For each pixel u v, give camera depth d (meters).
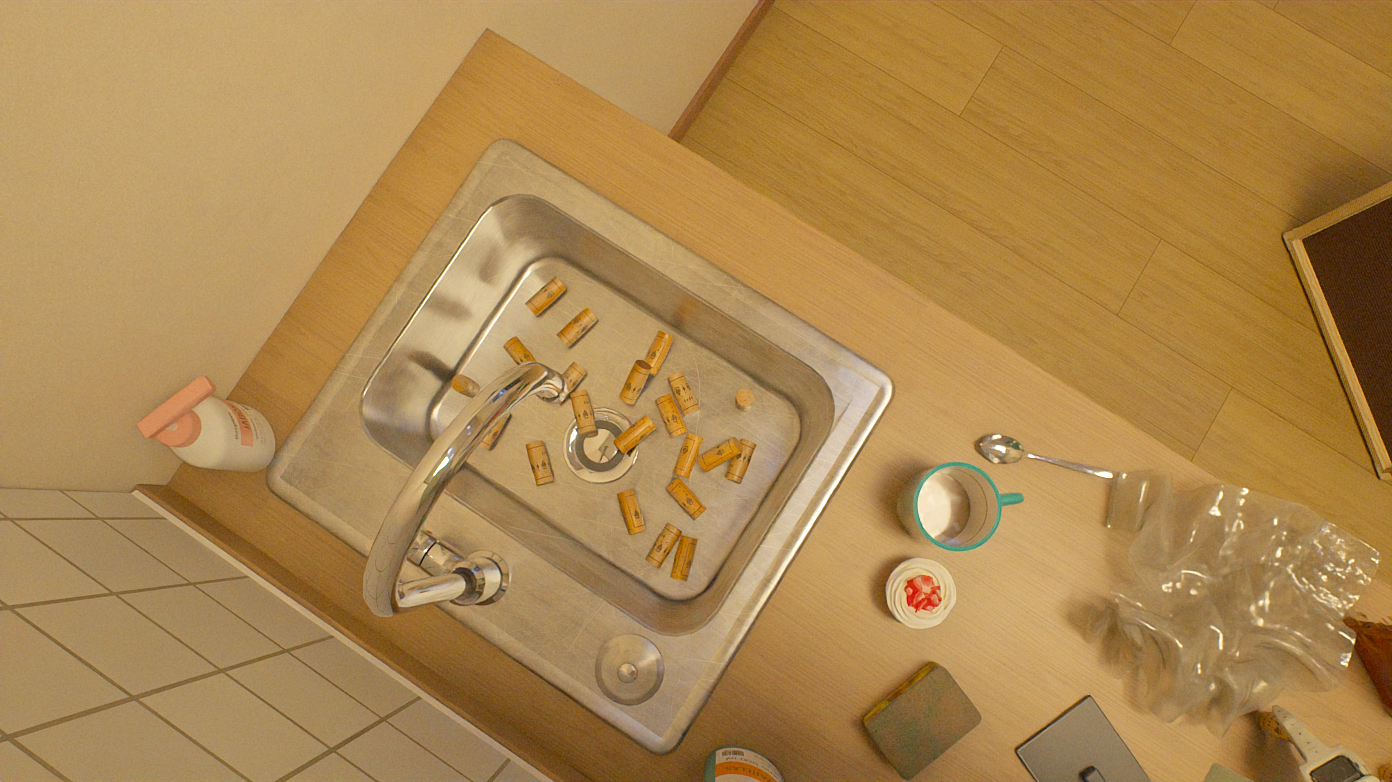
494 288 1.079
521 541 0.916
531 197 0.960
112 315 0.727
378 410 0.972
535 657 0.897
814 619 0.900
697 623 0.921
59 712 0.503
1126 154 1.884
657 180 0.959
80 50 0.571
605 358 1.109
